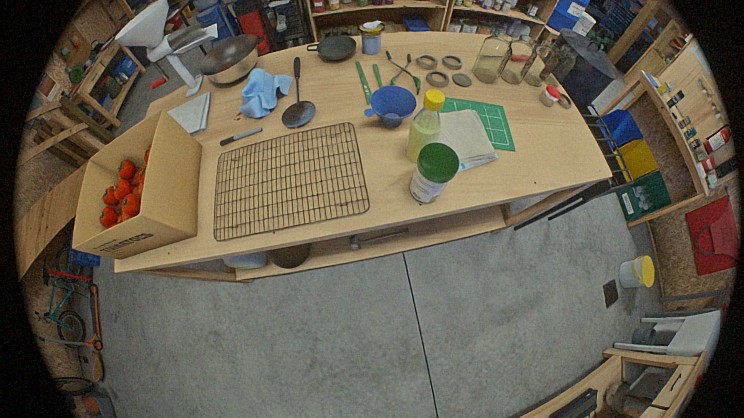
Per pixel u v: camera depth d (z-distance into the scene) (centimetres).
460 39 73.5
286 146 56.6
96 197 39.0
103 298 114.1
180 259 47.1
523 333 118.2
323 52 66.7
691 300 77.2
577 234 137.6
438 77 65.1
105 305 112.5
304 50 69.8
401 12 178.4
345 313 123.5
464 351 116.4
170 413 92.1
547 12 143.1
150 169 34.9
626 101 198.0
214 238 47.4
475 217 120.1
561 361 110.3
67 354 71.0
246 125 59.1
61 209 80.6
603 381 85.6
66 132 78.0
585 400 77.2
